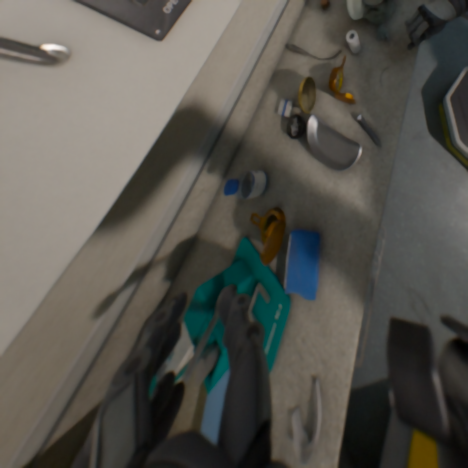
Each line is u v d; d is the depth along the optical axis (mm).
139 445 111
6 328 194
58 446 462
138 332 532
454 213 1055
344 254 457
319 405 384
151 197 463
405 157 1243
